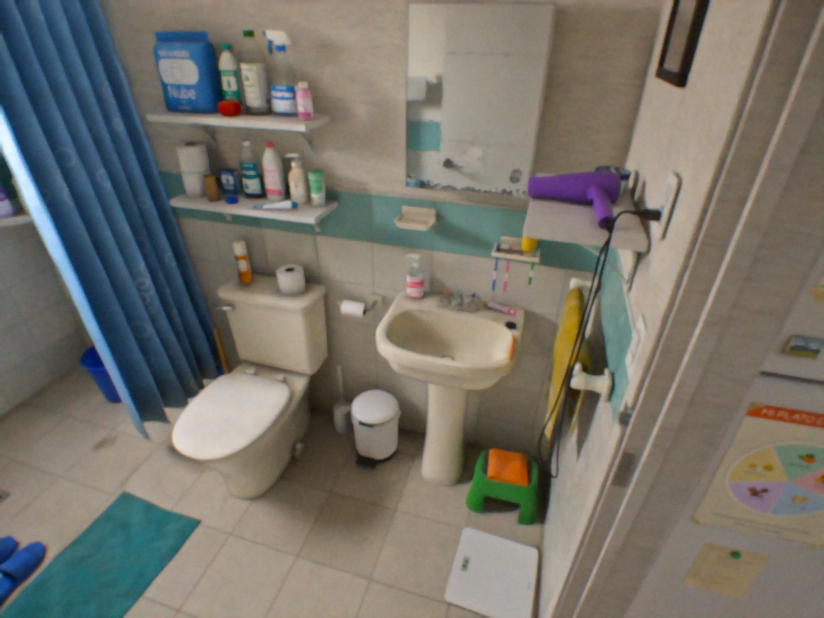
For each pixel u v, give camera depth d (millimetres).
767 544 1134
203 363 2284
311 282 1950
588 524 1023
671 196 782
